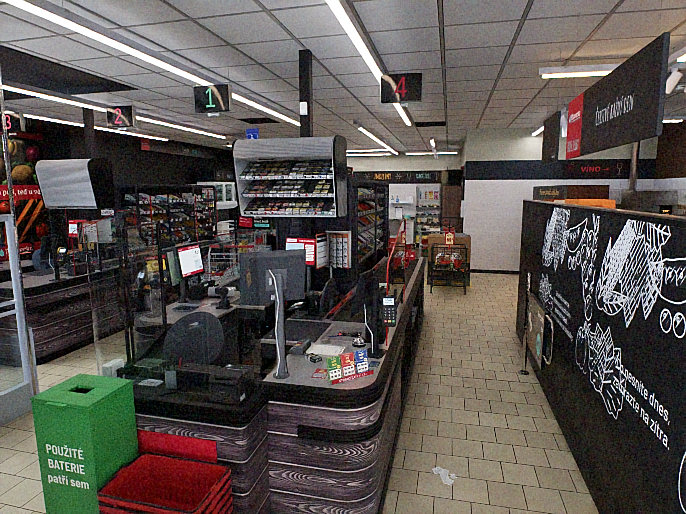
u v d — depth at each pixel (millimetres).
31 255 6172
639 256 1920
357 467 2157
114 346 5029
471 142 9128
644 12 3057
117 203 6784
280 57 4141
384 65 4437
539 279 4184
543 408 3562
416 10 3061
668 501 1585
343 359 2225
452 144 12012
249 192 3924
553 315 3443
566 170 8753
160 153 10840
